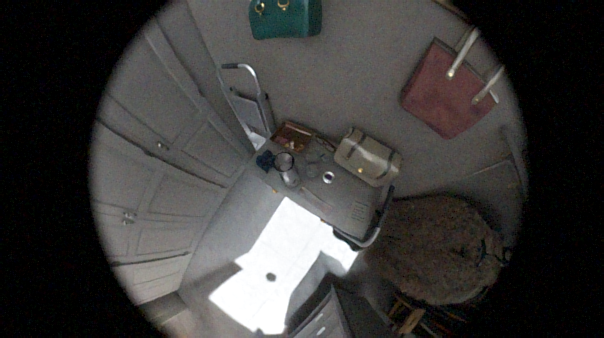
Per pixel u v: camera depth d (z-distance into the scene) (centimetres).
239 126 98.9
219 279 84.9
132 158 22.7
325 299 70.5
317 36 20.8
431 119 18.4
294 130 62.3
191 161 66.2
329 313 52.4
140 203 30.7
